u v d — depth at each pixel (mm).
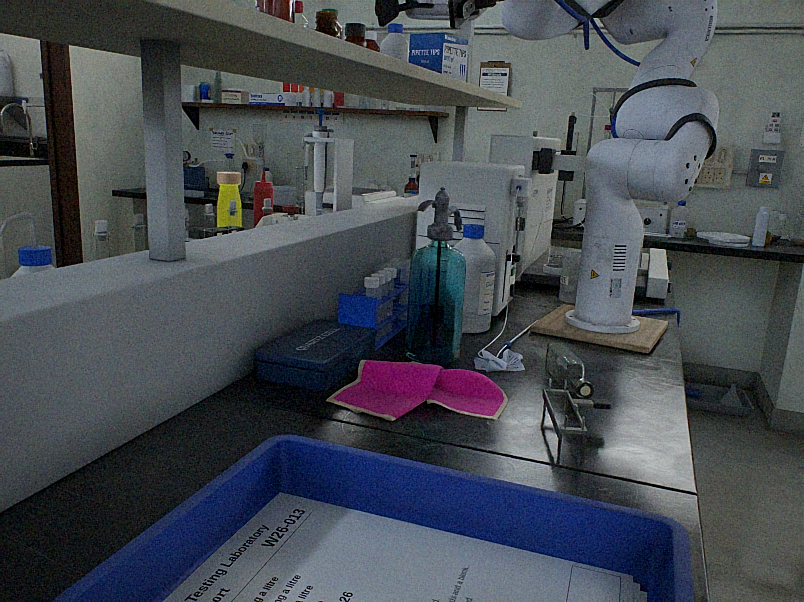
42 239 4429
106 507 562
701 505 2284
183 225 783
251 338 871
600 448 717
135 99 3963
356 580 477
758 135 3168
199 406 772
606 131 3395
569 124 1427
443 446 703
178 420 733
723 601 1803
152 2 495
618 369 973
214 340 794
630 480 653
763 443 2796
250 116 4072
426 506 553
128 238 3948
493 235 1157
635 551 499
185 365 748
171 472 623
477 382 839
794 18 3024
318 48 736
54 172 3617
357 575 483
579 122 3430
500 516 532
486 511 535
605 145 1091
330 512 561
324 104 3779
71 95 3526
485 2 758
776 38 3064
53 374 577
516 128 3545
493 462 674
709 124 1030
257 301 873
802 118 3093
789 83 3082
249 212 4213
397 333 1094
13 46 4586
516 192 1148
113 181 3883
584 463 682
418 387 823
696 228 3343
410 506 558
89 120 3663
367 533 534
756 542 2084
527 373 937
